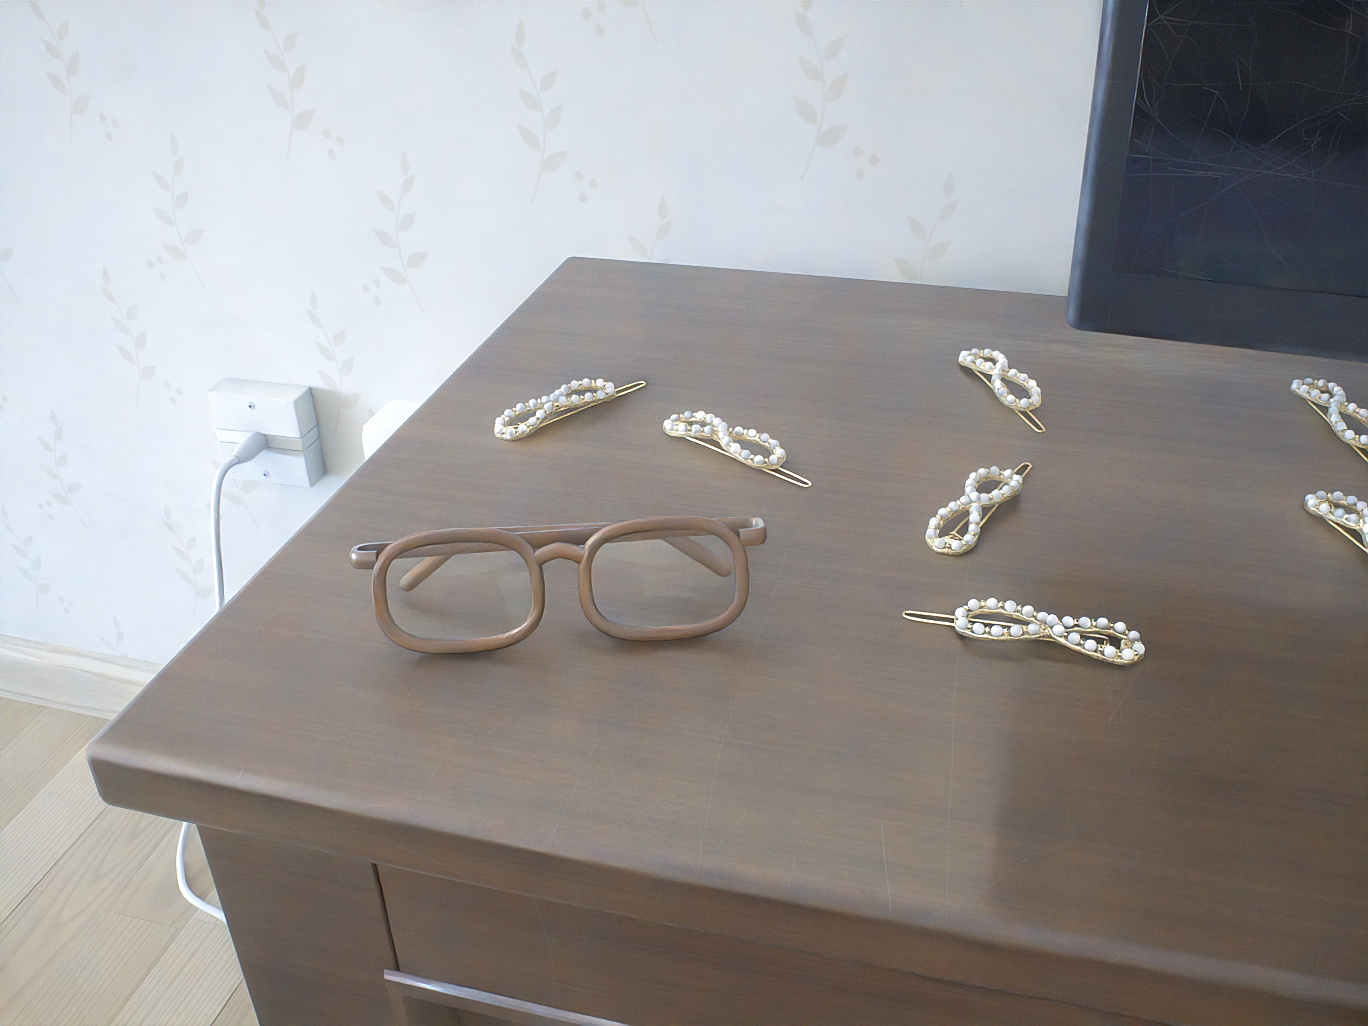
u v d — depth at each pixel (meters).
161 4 0.816
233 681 0.419
